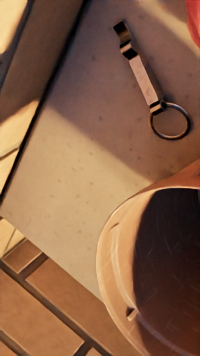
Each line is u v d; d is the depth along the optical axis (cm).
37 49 38.9
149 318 35.4
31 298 67.8
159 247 37.8
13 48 36.4
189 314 36.6
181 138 40.3
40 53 39.7
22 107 43.5
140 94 40.7
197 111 39.0
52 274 71.6
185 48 37.5
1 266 69.6
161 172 42.6
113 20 39.4
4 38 33.8
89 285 51.5
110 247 33.8
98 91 42.4
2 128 42.9
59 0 36.7
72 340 66.0
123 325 34.3
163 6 37.1
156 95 38.8
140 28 38.6
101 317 70.0
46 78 43.6
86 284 51.7
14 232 66.8
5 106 40.7
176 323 35.9
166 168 42.2
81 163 46.1
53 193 49.1
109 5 39.1
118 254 34.3
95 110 43.3
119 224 32.9
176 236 39.2
